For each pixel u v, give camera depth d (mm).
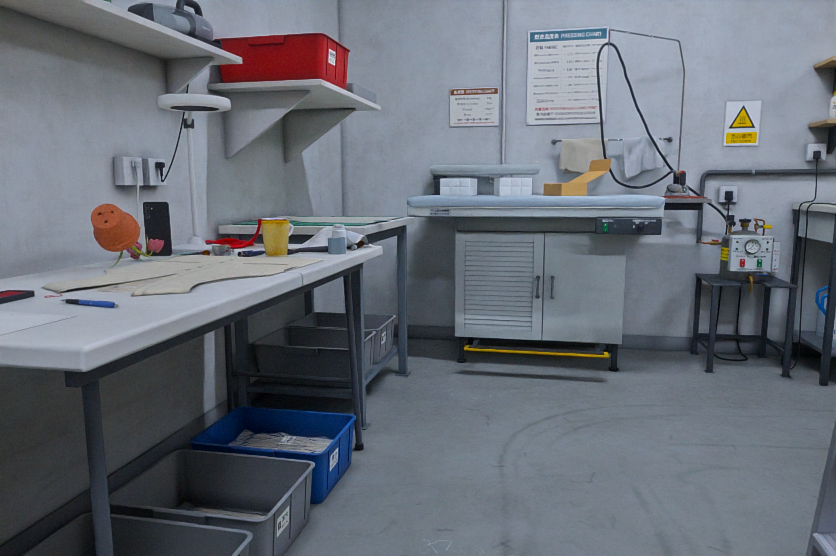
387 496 1922
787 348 3080
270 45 2331
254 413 2216
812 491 1941
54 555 1403
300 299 3294
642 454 2214
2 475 1527
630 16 3396
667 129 3442
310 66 2316
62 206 1689
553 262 3158
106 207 1551
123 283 1358
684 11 3336
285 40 2314
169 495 1814
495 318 3269
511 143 3632
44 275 1500
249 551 1495
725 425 2478
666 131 3445
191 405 2322
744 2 3270
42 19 1601
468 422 2522
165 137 2123
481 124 3646
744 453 2219
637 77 3435
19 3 1462
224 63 2180
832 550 1125
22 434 1582
